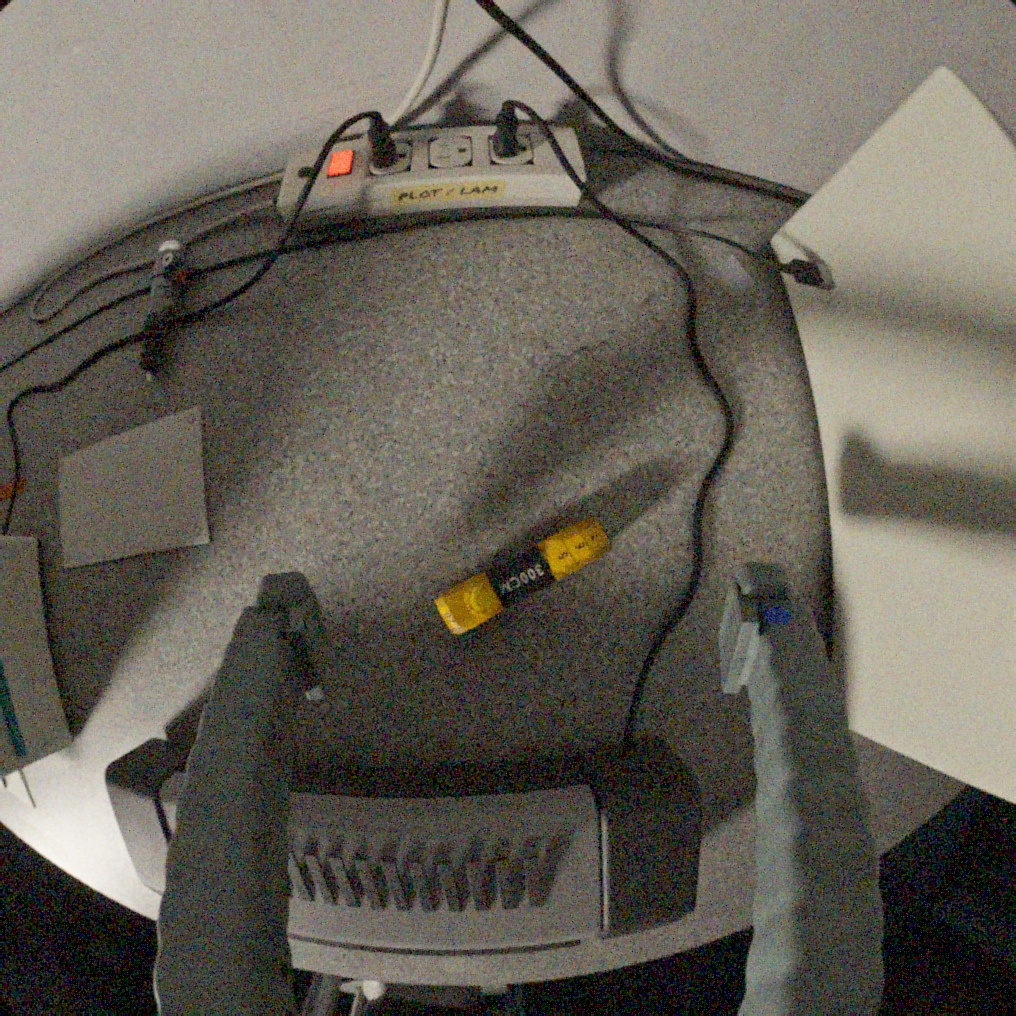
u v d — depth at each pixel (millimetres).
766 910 68
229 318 259
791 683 128
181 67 121
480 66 197
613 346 273
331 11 125
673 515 268
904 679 183
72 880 757
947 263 124
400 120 242
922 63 82
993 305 102
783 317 284
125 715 234
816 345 256
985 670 121
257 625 173
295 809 183
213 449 254
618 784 203
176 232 260
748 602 174
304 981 846
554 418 268
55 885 575
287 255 264
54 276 243
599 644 261
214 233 262
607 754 240
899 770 270
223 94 163
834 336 235
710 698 263
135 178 200
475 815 189
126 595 242
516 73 206
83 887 764
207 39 108
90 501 241
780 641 150
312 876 168
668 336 276
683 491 270
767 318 283
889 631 203
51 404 244
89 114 108
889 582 206
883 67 112
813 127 213
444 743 251
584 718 257
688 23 144
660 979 928
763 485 274
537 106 240
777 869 74
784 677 132
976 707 121
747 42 147
